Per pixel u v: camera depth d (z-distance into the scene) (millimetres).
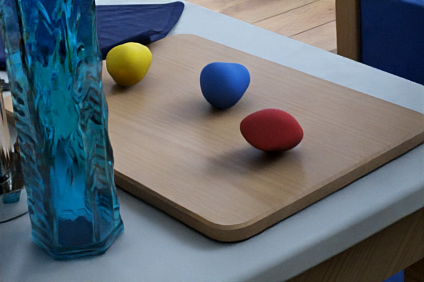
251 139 646
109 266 582
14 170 662
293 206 609
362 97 731
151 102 763
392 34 1031
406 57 1024
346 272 658
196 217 603
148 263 581
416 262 735
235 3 2667
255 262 570
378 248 672
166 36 925
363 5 1053
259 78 784
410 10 1002
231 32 918
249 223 590
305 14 2534
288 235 592
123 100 772
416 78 1021
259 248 583
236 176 642
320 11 2543
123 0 1035
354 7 1058
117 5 1016
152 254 589
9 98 798
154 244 599
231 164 658
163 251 591
